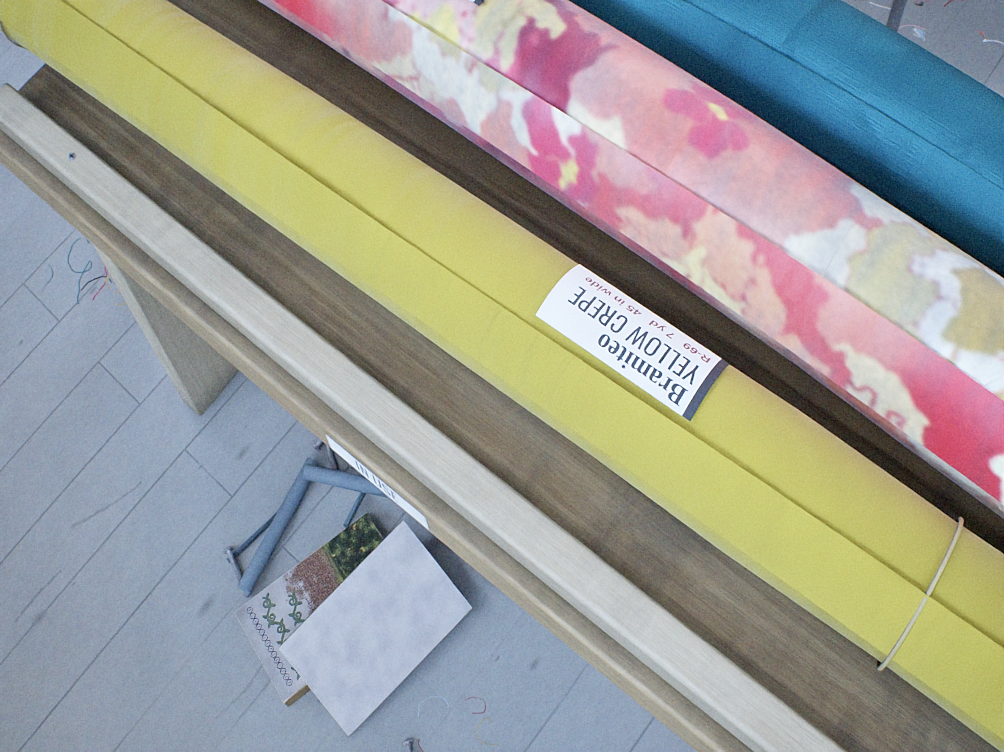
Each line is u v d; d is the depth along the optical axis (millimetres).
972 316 617
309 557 1164
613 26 804
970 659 567
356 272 718
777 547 610
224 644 1148
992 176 685
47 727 1118
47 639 1159
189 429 1255
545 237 789
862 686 645
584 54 711
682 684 632
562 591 665
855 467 614
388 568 1106
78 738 1112
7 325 1330
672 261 702
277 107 738
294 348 735
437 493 703
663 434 629
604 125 698
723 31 747
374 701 1092
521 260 677
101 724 1117
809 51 728
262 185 735
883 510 598
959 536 596
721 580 678
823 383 689
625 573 683
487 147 768
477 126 754
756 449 616
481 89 733
